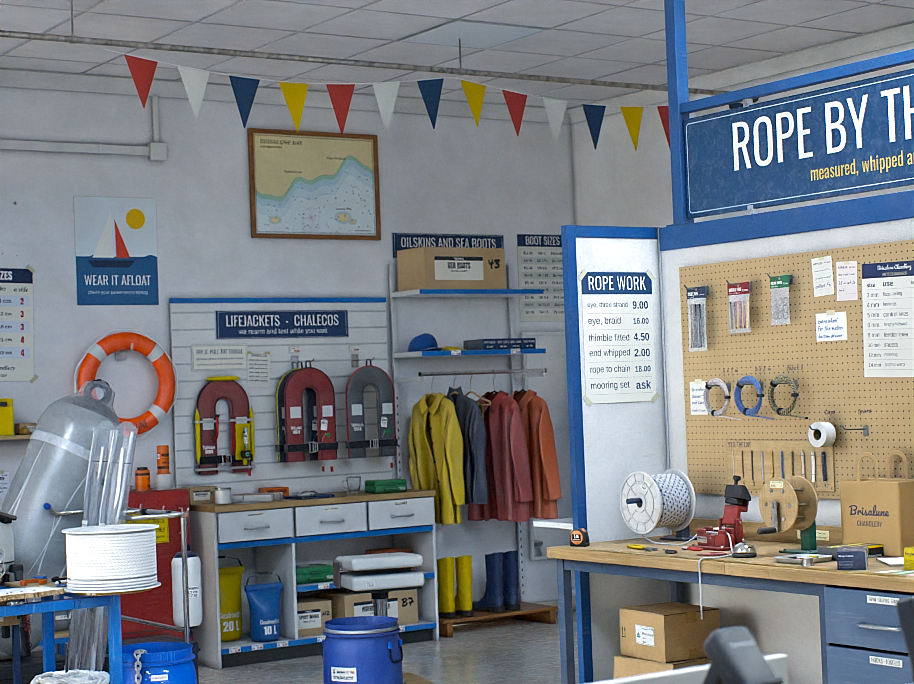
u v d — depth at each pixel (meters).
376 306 11.023
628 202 11.485
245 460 10.361
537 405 11.053
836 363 6.373
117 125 10.150
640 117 9.993
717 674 2.408
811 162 6.532
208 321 10.379
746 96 6.798
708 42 9.731
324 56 9.712
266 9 8.481
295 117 8.745
